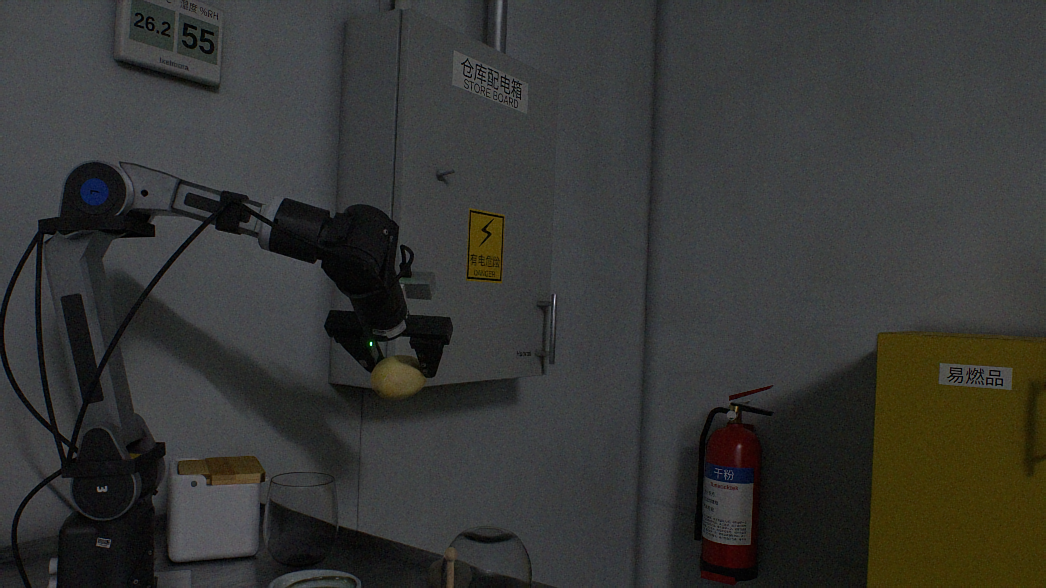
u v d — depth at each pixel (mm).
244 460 1026
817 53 2071
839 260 2025
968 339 1434
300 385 1276
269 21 1203
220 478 938
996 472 1400
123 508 740
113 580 750
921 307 1910
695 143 2262
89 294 757
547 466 1906
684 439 2254
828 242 2042
